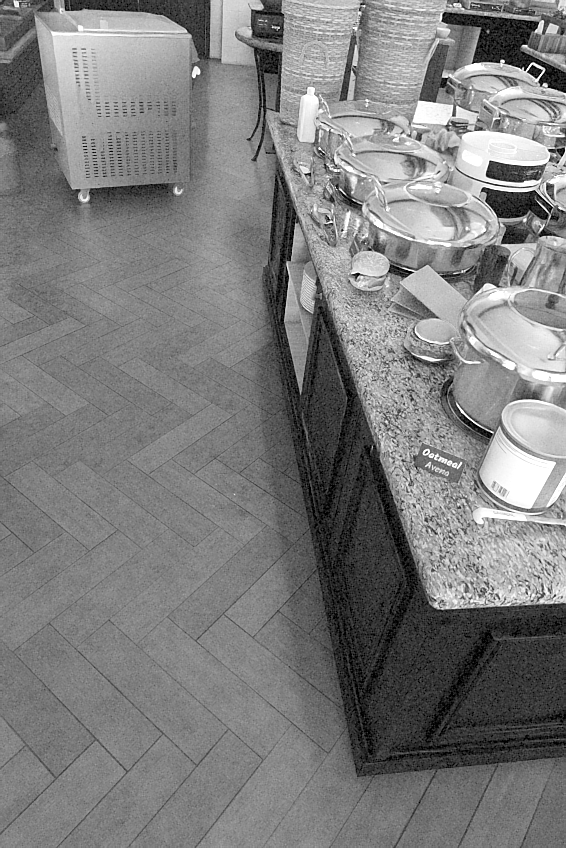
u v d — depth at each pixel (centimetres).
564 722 154.6
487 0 788.3
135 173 423.3
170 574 202.4
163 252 378.4
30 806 148.6
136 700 170.3
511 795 161.0
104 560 204.0
